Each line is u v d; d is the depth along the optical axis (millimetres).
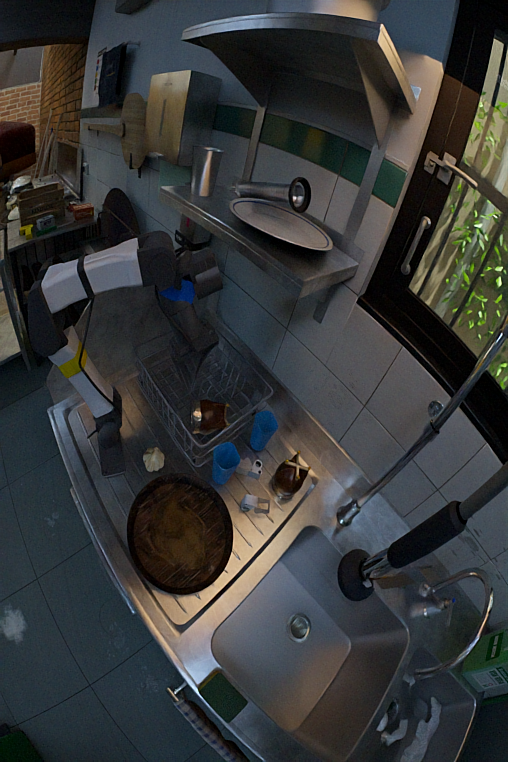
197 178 540
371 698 412
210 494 680
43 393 1671
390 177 415
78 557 1139
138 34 720
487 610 264
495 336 297
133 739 632
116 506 605
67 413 716
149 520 605
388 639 560
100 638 923
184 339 502
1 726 342
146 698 797
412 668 512
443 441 502
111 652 897
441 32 164
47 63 2130
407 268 502
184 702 393
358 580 310
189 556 575
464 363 458
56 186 1505
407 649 467
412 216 447
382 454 655
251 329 897
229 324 973
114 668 851
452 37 165
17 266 1620
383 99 302
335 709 474
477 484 440
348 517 681
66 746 474
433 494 551
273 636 710
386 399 603
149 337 880
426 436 450
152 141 748
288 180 599
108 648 905
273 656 665
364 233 512
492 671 270
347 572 325
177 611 492
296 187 498
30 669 666
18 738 343
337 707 477
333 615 754
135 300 748
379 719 339
